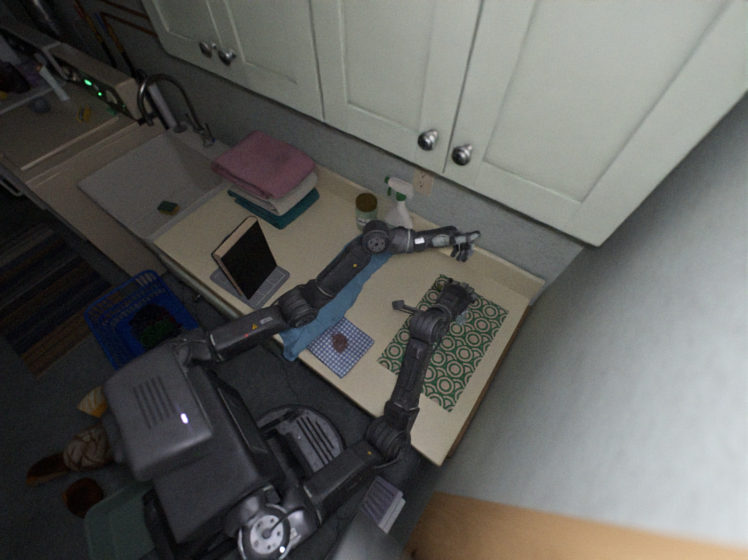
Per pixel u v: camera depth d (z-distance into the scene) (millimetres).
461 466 711
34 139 1491
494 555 295
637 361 299
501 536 305
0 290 2140
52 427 1698
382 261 1116
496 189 532
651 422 234
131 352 1880
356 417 1726
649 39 312
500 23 370
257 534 566
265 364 1879
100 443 1565
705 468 173
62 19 1828
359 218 1171
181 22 727
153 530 949
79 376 1842
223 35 663
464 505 465
